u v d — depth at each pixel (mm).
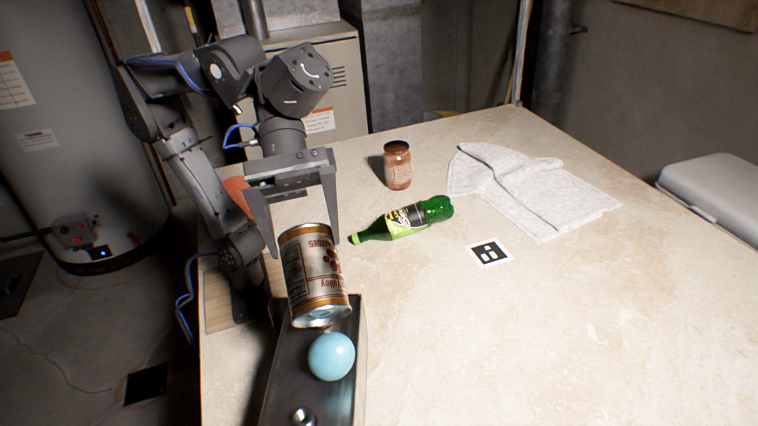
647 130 1705
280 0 1788
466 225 1035
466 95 3007
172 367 1737
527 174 1150
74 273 2161
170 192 2328
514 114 1498
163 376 1781
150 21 1067
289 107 536
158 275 2176
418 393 702
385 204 1125
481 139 1370
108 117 1920
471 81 2920
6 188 2369
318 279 528
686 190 1208
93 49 1838
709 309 793
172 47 2282
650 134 1697
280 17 1820
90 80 1819
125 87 677
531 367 725
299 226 557
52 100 1719
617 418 647
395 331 803
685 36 1467
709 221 1159
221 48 542
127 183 2055
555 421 650
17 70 1616
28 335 1917
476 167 1219
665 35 1535
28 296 2116
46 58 1659
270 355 779
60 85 1721
